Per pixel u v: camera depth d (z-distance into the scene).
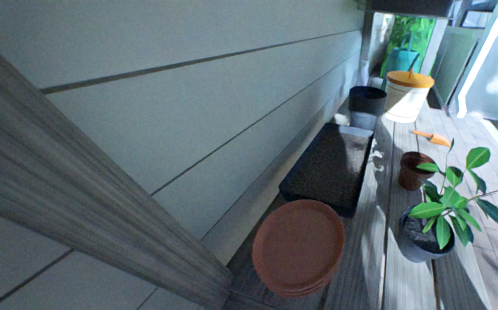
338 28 0.756
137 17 0.177
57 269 0.166
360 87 0.713
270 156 0.462
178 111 0.234
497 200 0.824
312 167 0.512
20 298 0.150
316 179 0.477
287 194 0.415
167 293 0.275
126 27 0.171
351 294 0.308
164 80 0.214
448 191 0.226
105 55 0.161
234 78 0.309
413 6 0.794
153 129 0.211
